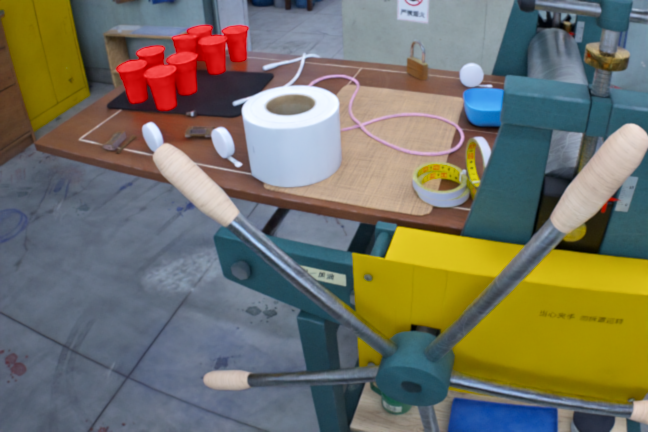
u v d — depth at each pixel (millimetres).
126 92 998
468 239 606
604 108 493
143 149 849
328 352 809
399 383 552
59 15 2685
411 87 1105
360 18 2501
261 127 716
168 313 1534
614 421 957
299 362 1406
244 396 1280
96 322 1454
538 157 549
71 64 2857
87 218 1944
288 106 819
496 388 551
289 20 4560
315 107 767
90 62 3216
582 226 565
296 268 533
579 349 576
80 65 2943
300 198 738
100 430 1103
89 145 855
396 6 2395
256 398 1278
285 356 1423
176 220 1981
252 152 755
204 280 1689
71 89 2887
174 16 2863
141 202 2075
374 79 1142
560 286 532
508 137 547
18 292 1511
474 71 1094
